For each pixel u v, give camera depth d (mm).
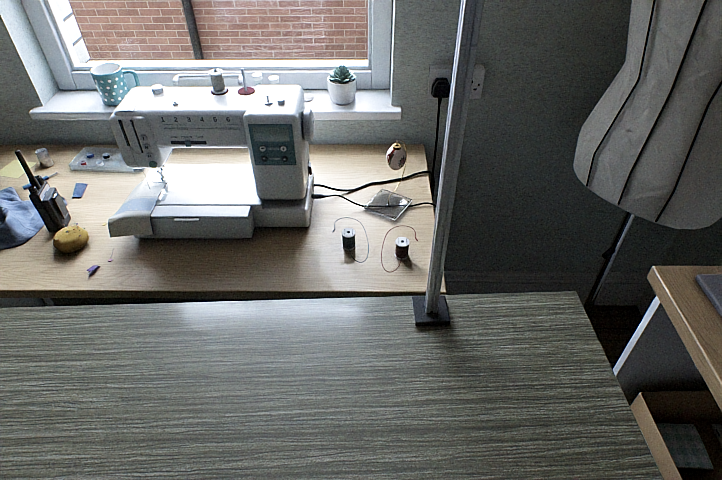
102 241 1178
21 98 1429
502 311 889
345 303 906
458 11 1253
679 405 1081
